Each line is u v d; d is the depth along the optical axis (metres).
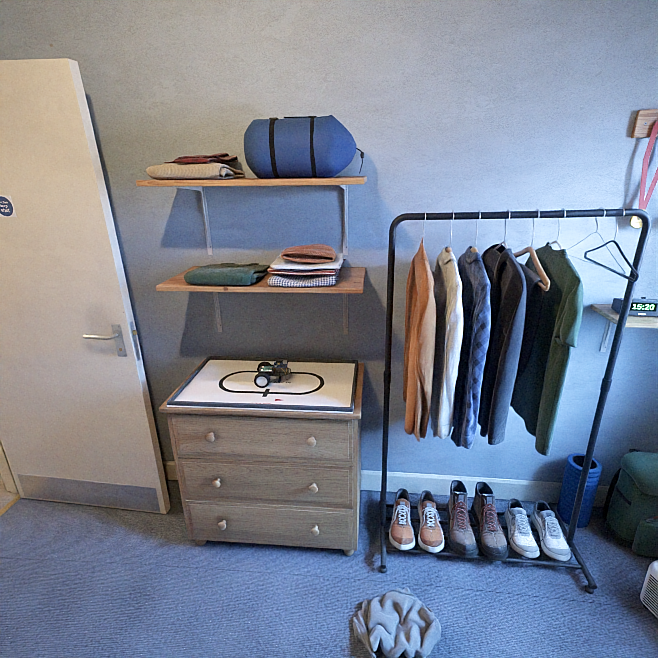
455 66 1.577
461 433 1.594
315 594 1.766
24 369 1.993
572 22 1.502
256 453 1.731
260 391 1.765
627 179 1.657
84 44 1.679
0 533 2.118
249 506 1.842
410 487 2.279
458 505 1.951
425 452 2.206
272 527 1.868
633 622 1.664
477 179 1.706
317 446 1.687
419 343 1.411
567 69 1.550
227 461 1.764
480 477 2.225
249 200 1.827
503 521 2.107
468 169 1.696
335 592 1.773
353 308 1.957
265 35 1.603
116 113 1.756
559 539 1.869
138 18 1.628
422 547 1.875
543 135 1.629
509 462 2.175
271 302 1.988
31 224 1.709
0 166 1.642
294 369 1.953
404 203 1.766
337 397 1.707
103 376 1.926
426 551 1.882
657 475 1.794
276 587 1.799
